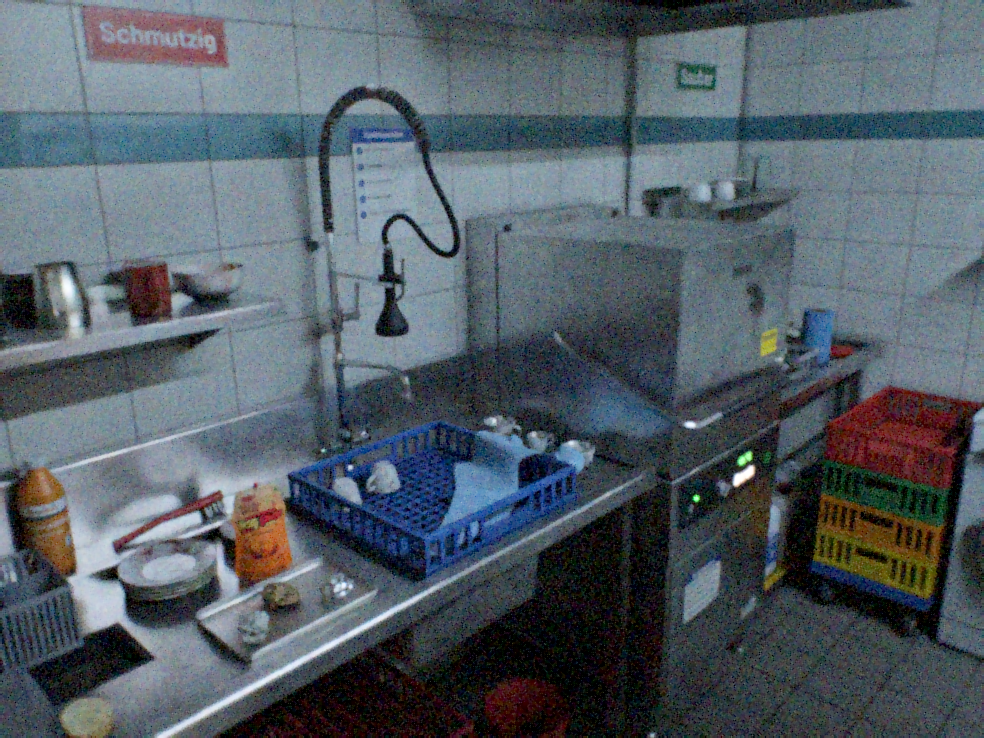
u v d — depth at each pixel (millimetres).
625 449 2167
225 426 1930
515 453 2039
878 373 3311
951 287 3050
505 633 2903
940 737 2367
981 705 2495
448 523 1829
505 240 2307
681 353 2001
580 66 2646
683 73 3082
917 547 2819
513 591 1933
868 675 2642
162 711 1270
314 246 2023
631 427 2136
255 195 1890
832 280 3359
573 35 2593
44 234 1579
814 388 2804
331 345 2130
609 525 2265
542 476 2117
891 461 2733
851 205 3239
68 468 1682
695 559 2264
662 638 2220
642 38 2861
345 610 1512
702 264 1993
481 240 2371
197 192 1787
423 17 2146
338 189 2054
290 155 1937
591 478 2099
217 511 1869
